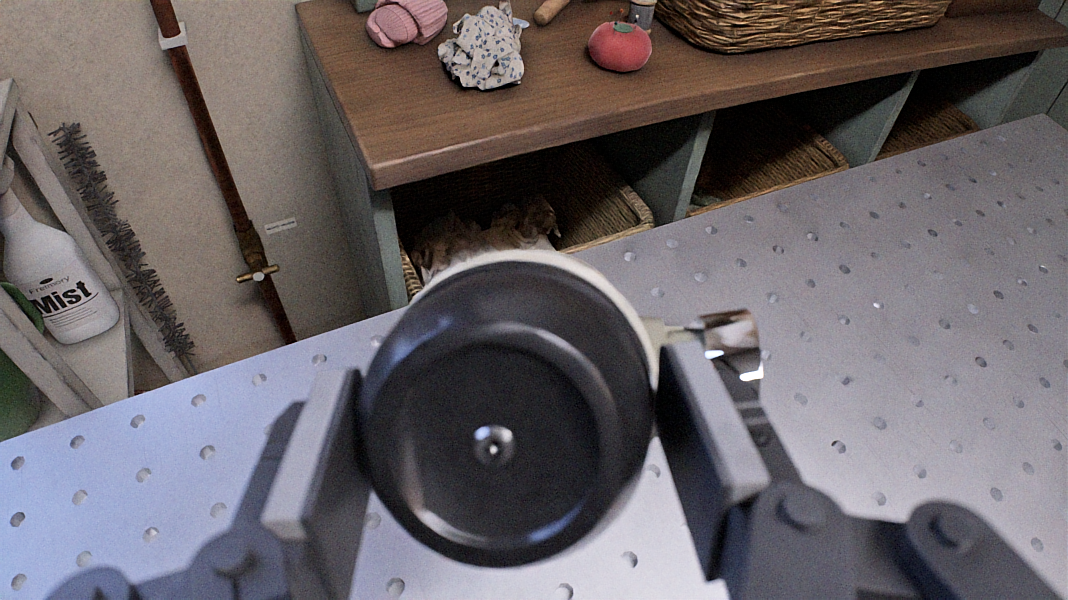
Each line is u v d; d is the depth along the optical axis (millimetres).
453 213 1007
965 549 67
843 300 580
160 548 398
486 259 130
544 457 94
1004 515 445
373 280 817
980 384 526
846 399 508
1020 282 624
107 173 770
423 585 398
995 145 789
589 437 93
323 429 94
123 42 663
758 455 90
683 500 102
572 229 1091
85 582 67
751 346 138
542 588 401
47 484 418
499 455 94
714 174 1296
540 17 691
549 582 404
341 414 97
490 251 970
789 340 545
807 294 582
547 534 95
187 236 902
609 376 92
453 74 600
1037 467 473
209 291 998
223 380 487
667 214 850
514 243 1029
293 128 856
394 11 627
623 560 428
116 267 845
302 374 495
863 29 744
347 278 1123
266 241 979
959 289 601
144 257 891
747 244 621
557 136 591
